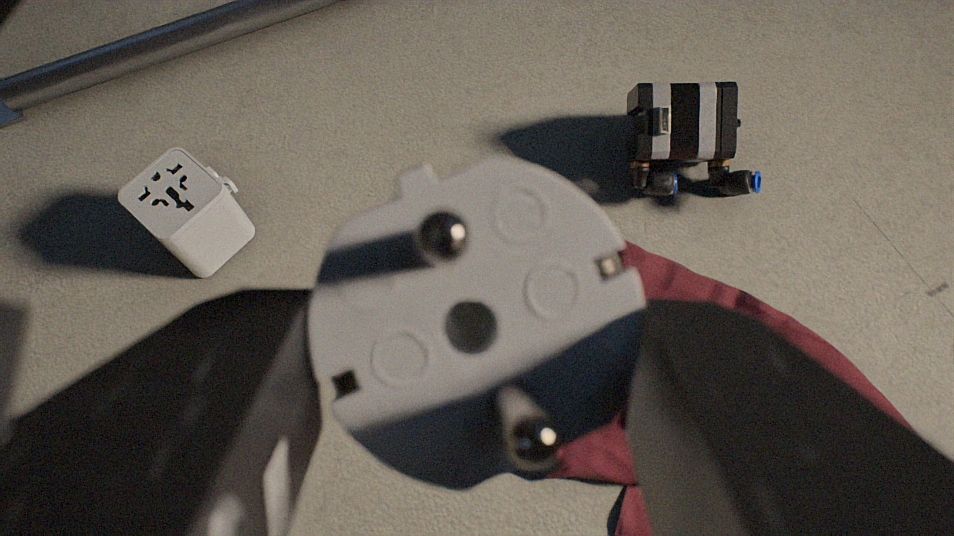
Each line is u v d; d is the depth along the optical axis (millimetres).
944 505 70
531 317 104
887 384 389
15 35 519
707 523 75
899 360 393
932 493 71
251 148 470
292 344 96
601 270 106
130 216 454
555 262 105
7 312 53
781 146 451
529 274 104
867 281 412
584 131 462
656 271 409
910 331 400
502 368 104
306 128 474
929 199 431
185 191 395
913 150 445
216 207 398
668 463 91
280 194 455
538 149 459
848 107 460
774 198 437
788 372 90
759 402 84
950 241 420
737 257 422
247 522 79
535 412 82
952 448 374
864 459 75
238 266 436
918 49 475
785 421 81
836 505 69
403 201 103
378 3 514
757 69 475
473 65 488
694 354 93
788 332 389
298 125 475
